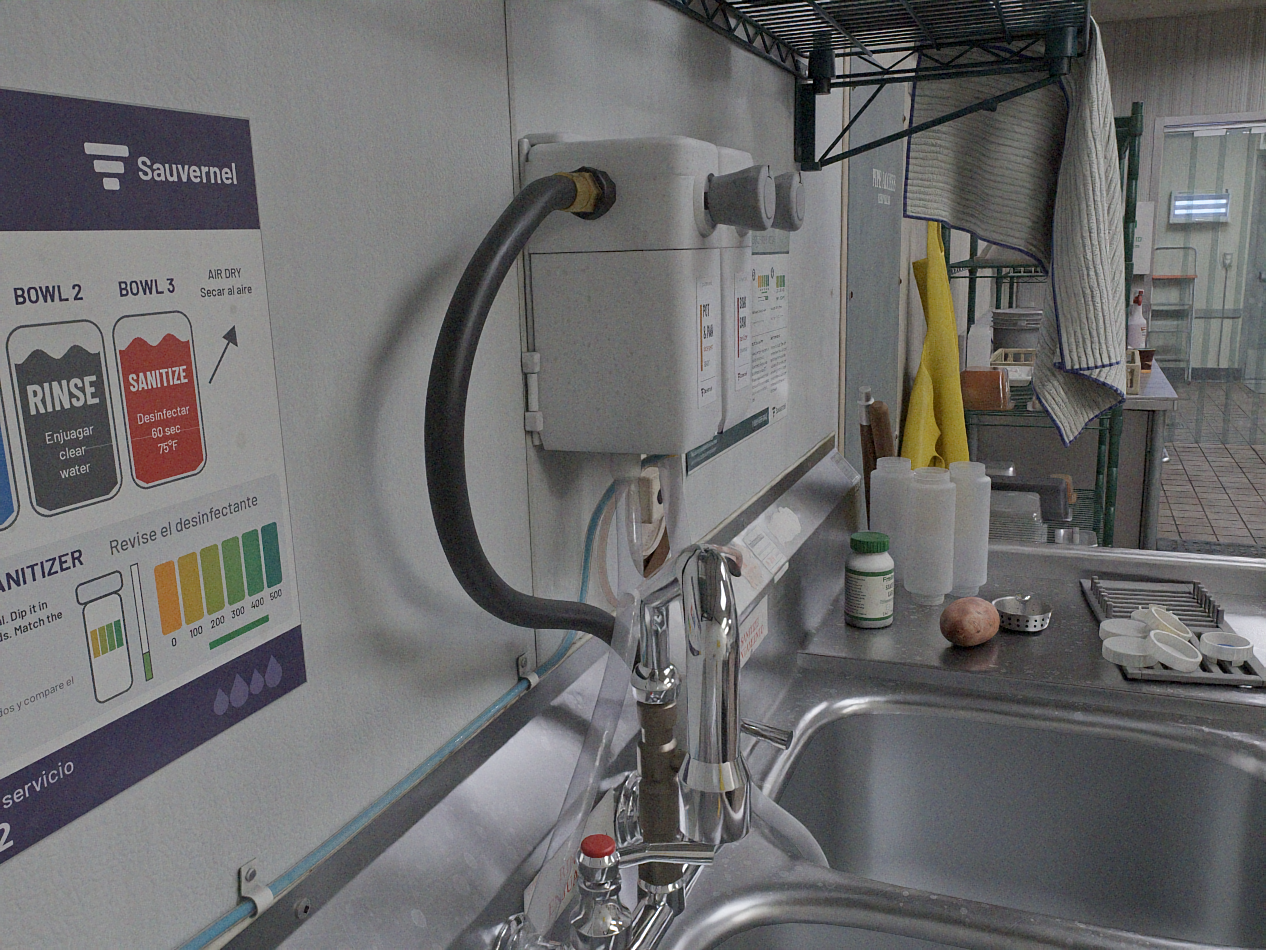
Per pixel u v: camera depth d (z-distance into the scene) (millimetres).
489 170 702
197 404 475
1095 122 1324
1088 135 1328
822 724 1282
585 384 750
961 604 1393
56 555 412
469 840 671
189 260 466
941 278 2474
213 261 479
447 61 649
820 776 1283
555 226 734
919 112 1436
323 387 557
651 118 962
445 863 646
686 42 1036
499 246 583
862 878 940
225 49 480
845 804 1328
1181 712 1238
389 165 600
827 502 1579
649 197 707
